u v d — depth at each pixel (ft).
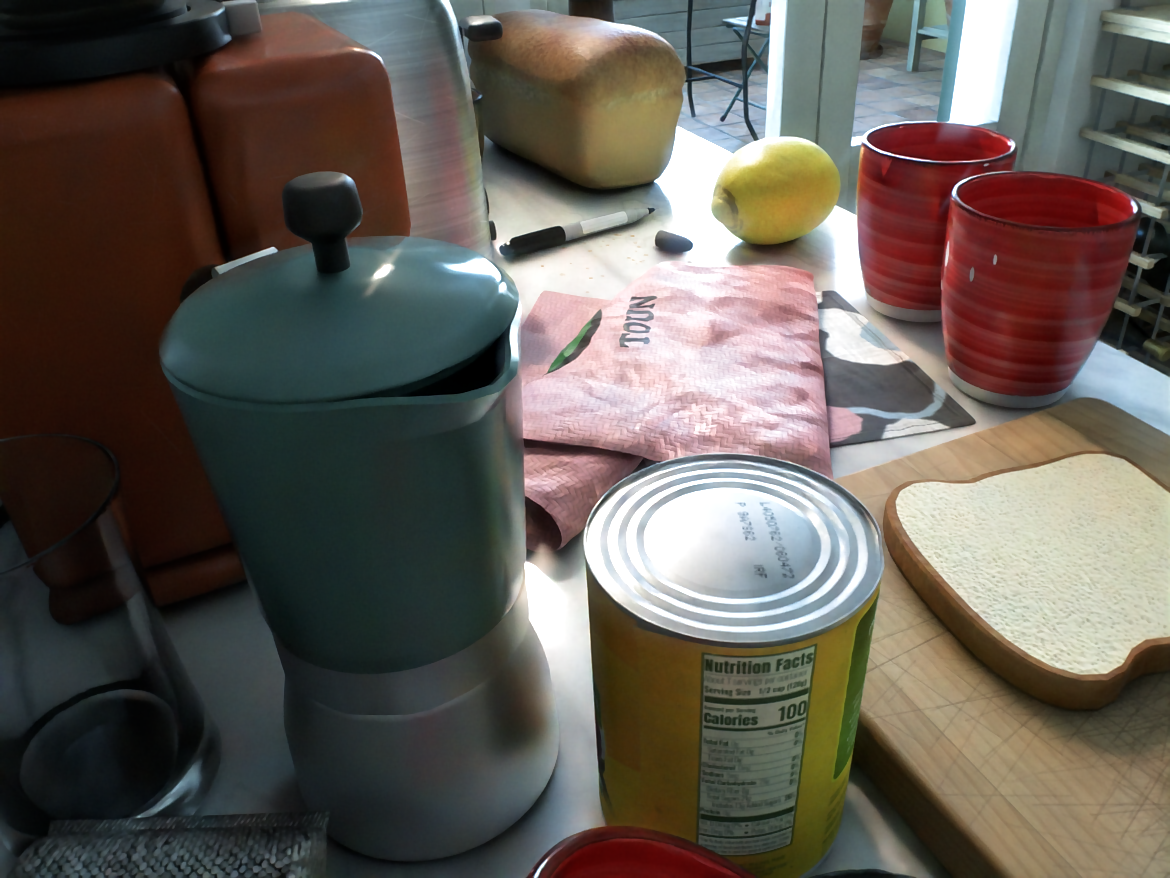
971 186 1.554
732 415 1.440
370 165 1.067
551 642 1.164
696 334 1.662
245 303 0.700
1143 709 0.939
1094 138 6.645
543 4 5.091
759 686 0.717
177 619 1.230
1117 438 1.347
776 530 0.802
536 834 0.940
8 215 0.930
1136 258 6.562
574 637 1.170
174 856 0.790
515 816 0.933
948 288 1.531
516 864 0.913
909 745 0.920
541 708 0.936
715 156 2.826
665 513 0.830
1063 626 0.984
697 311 1.729
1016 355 1.481
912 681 0.989
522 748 0.909
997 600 1.023
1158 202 6.331
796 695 0.730
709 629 0.708
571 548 1.315
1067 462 1.231
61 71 0.939
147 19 1.001
